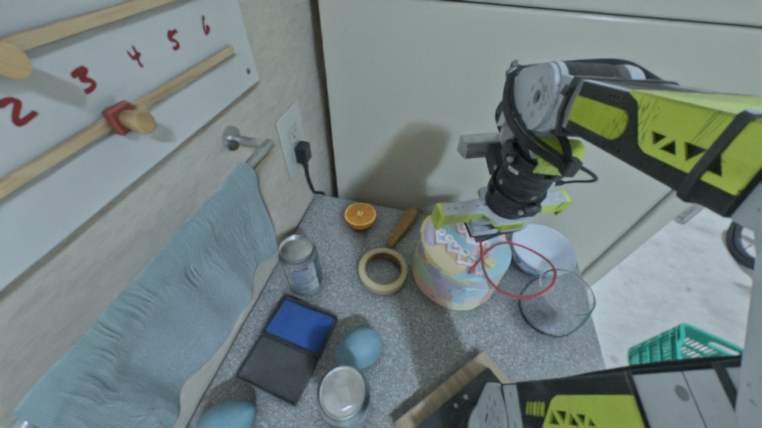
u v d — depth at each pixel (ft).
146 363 0.829
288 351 1.564
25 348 0.716
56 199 0.685
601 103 0.571
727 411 0.350
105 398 0.698
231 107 1.262
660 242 5.984
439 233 1.705
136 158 0.853
